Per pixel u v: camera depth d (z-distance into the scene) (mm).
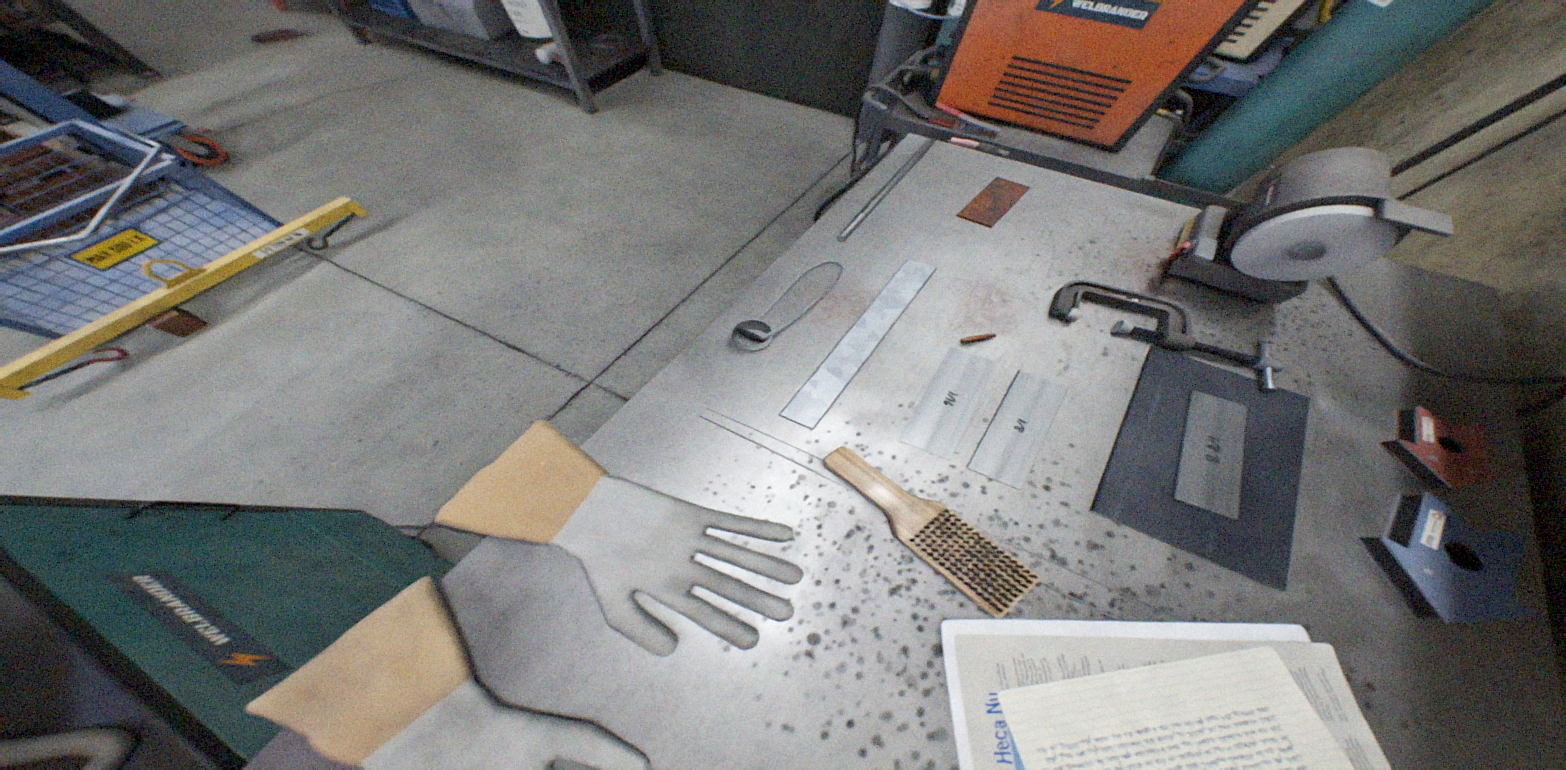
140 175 1338
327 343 1481
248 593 591
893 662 319
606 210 1847
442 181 1933
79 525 563
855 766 289
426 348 1475
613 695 307
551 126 2164
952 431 413
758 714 303
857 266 525
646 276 1656
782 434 411
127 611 475
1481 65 850
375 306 1566
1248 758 291
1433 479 388
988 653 321
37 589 447
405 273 1649
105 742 359
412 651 306
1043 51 979
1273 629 332
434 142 2083
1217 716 303
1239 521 370
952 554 342
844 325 479
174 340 1480
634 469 392
